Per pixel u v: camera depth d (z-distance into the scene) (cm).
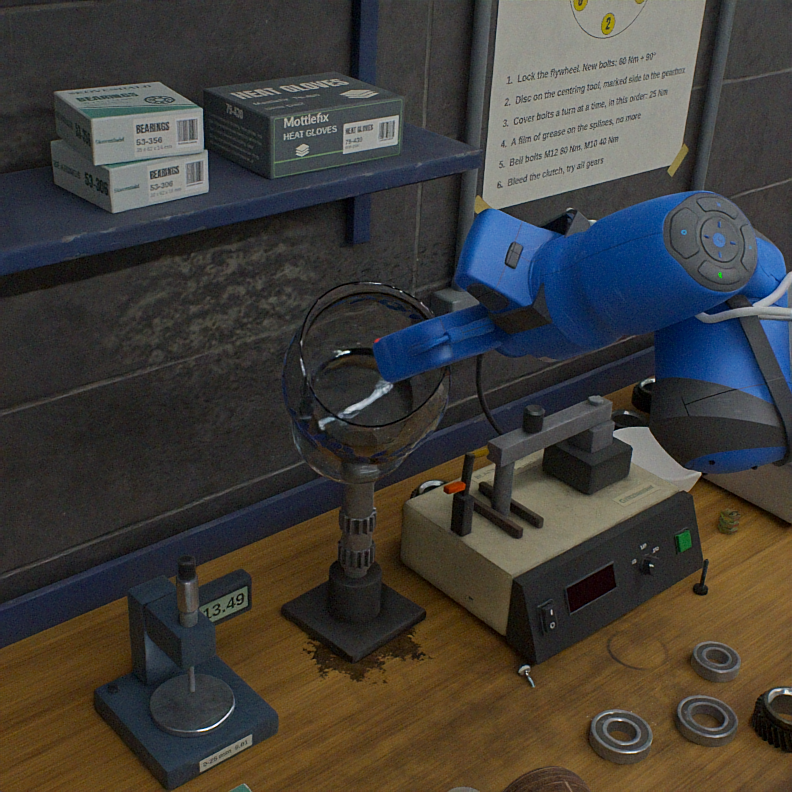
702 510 160.7
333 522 153.9
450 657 131.8
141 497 137.3
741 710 126.5
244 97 114.3
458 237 153.7
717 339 83.4
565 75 156.9
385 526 153.7
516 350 94.5
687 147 181.5
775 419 82.0
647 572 139.3
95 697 120.7
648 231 78.1
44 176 109.2
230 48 122.0
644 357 192.0
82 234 96.8
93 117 98.3
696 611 141.2
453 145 124.4
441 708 124.6
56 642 130.8
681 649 134.9
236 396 140.9
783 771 119.0
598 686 128.8
